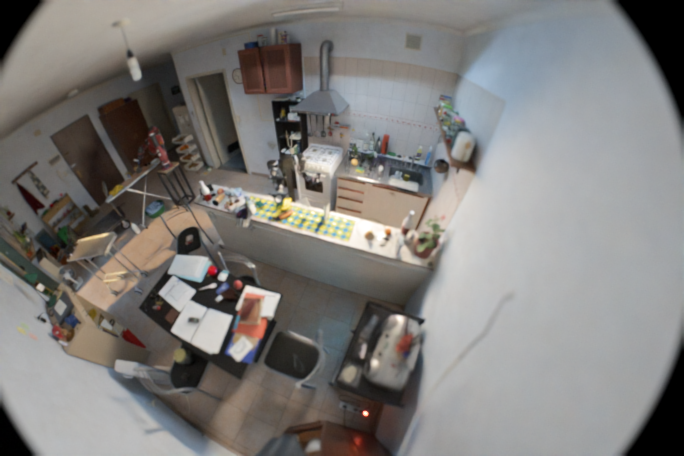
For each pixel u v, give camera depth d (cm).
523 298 49.5
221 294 146.5
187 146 389.5
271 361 145.4
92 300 202.6
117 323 181.5
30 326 64.2
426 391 90.8
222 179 393.7
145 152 404.9
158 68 374.8
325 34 185.8
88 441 38.3
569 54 29.9
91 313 149.5
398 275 181.9
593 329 22.4
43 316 89.2
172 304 143.9
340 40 187.4
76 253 153.1
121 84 304.6
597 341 20.4
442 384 78.8
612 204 23.1
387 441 104.0
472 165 113.9
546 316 37.7
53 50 31.8
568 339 28.1
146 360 166.2
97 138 302.2
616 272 20.3
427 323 131.5
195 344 124.6
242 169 416.6
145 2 41.4
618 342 15.7
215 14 97.7
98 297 207.5
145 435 75.4
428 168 256.9
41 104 107.1
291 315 217.0
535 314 42.1
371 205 265.6
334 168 276.0
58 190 244.6
